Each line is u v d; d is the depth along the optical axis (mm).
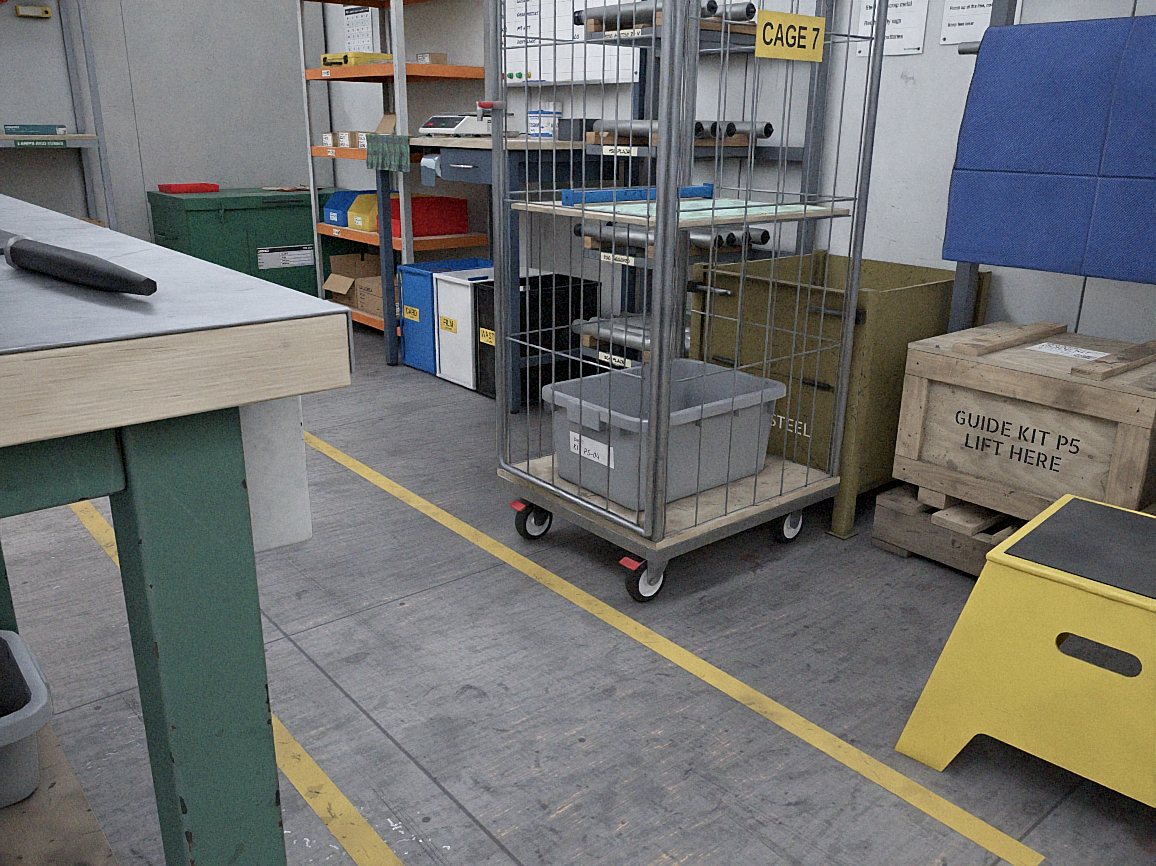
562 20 3560
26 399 340
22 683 1094
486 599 2032
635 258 2849
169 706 437
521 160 3087
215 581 436
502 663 1792
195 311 400
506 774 1487
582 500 2037
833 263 2854
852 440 2279
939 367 2134
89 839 1012
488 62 3994
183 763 449
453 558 2220
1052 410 1974
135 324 373
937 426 2186
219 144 4885
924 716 1522
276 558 2208
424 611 1978
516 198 3106
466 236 4148
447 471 2772
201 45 4713
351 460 2849
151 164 4701
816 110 2786
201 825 463
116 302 417
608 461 1937
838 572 2177
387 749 1542
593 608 1999
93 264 435
